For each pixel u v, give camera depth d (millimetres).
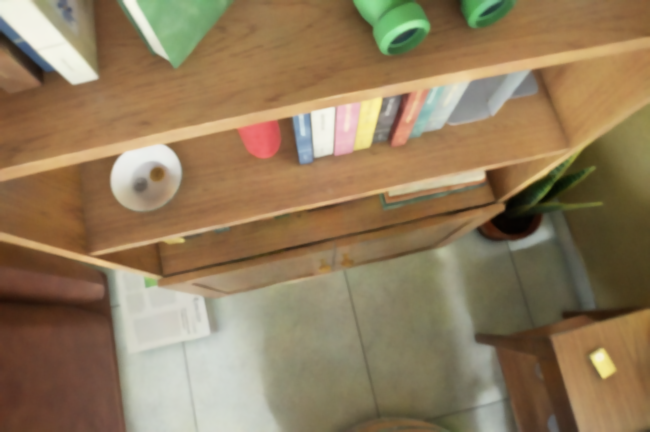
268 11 356
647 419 851
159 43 310
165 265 916
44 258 1056
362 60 344
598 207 1272
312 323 1447
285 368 1412
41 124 332
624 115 534
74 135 329
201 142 656
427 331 1439
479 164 645
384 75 340
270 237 930
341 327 1444
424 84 348
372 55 345
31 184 513
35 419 870
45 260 1054
